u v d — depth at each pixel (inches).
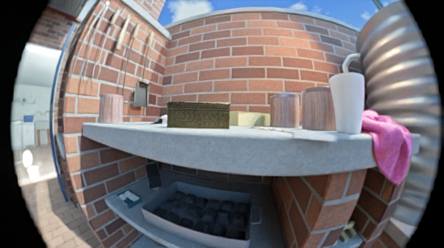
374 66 10.63
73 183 8.41
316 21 23.43
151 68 28.68
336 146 5.07
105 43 13.38
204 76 31.42
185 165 7.01
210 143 6.58
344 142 4.94
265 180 28.77
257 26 27.78
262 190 26.06
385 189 5.11
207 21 30.88
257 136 6.10
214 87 30.91
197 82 31.89
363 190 9.24
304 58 25.57
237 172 6.35
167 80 34.08
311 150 5.44
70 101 9.04
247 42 28.64
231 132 6.62
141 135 7.74
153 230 11.92
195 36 31.82
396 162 3.24
